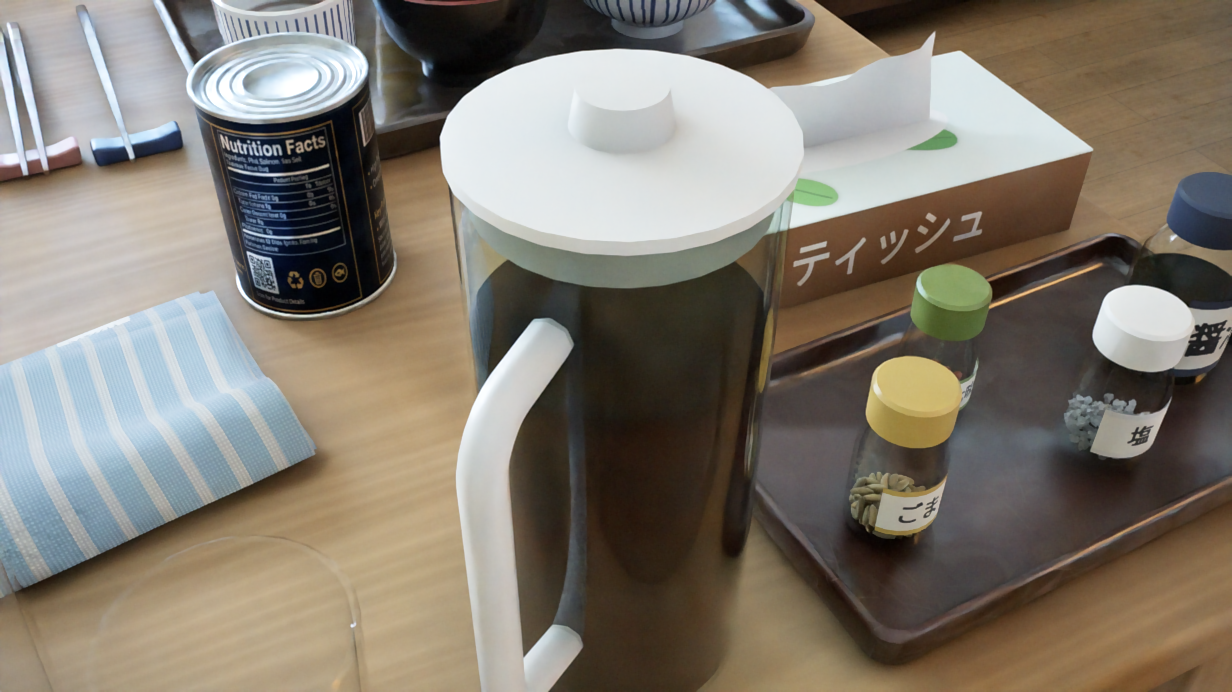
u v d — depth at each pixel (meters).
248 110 0.558
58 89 0.806
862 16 2.500
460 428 0.566
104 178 0.725
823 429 0.558
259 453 0.527
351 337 0.615
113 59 0.838
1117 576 0.501
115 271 0.656
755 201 0.310
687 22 0.868
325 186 0.579
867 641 0.461
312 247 0.597
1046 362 0.593
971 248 0.662
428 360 0.602
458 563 0.505
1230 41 2.471
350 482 0.540
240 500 0.532
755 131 0.334
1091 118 2.239
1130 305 0.501
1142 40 2.474
